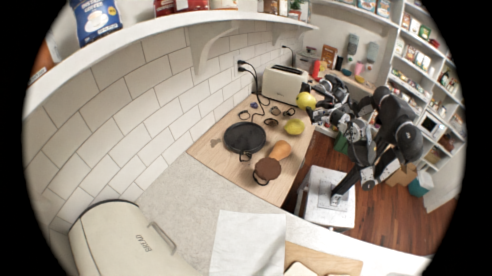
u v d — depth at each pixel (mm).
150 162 452
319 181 935
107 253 147
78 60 60
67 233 130
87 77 170
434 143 672
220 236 362
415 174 899
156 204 423
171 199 443
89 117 209
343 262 241
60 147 139
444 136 559
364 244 273
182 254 310
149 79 341
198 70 464
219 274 274
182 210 418
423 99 650
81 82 159
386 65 915
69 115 152
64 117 140
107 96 242
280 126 695
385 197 1104
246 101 856
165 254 255
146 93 352
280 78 735
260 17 295
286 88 754
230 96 742
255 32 673
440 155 683
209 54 499
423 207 748
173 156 551
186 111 529
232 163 554
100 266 112
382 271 169
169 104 447
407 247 531
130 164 374
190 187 481
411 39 532
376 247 246
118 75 248
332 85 552
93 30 74
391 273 144
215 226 386
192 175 517
